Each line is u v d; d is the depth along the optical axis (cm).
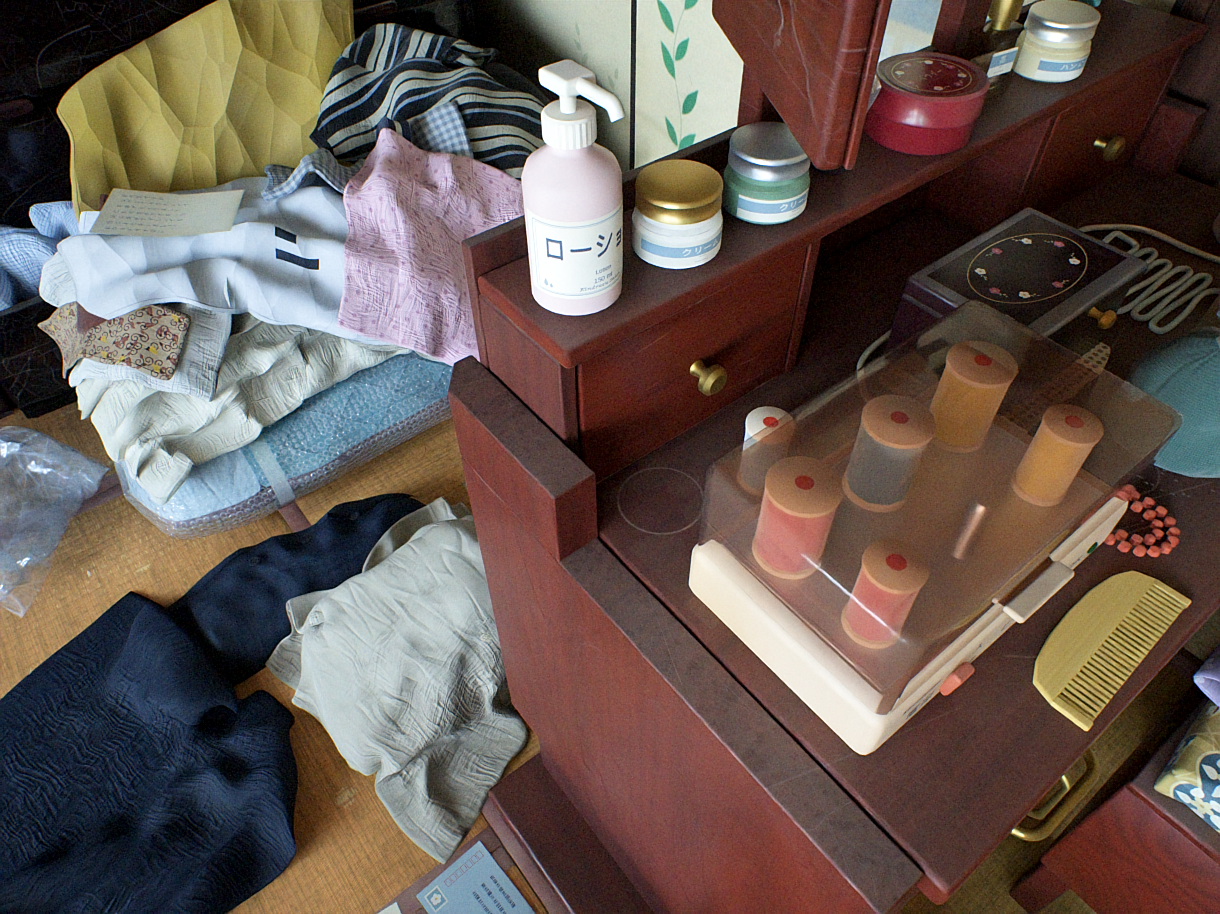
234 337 120.9
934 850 42.3
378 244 124.5
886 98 59.6
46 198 135.0
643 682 52.0
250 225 118.7
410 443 144.5
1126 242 77.7
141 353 113.3
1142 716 110.0
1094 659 49.0
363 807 103.2
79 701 112.5
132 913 95.1
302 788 104.9
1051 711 47.2
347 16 141.5
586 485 50.9
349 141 141.9
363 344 128.2
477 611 101.7
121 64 126.2
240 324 122.7
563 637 61.7
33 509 135.8
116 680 111.0
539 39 178.2
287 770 102.8
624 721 59.4
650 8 142.3
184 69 129.9
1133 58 71.5
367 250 123.0
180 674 108.6
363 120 144.8
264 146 139.1
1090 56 71.9
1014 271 60.4
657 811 63.6
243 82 134.4
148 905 95.6
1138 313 70.8
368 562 120.4
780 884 49.4
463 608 101.4
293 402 126.0
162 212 120.5
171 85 129.8
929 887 42.0
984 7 67.1
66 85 127.3
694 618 51.4
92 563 128.4
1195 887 71.2
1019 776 44.7
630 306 49.6
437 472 140.0
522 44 184.1
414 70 141.3
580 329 48.2
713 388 56.2
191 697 107.1
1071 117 71.2
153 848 98.0
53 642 119.3
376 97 144.3
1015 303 57.9
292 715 111.0
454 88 139.8
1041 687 47.7
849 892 41.9
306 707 110.6
